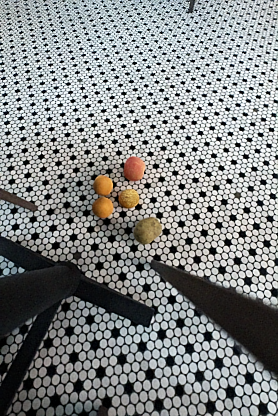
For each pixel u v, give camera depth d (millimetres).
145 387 329
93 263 410
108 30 766
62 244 426
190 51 712
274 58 696
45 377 334
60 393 325
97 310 375
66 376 334
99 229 440
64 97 612
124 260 412
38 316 328
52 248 422
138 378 333
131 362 342
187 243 427
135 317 343
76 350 349
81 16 808
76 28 771
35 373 336
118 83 640
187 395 325
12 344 352
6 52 707
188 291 153
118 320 368
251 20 799
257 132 556
